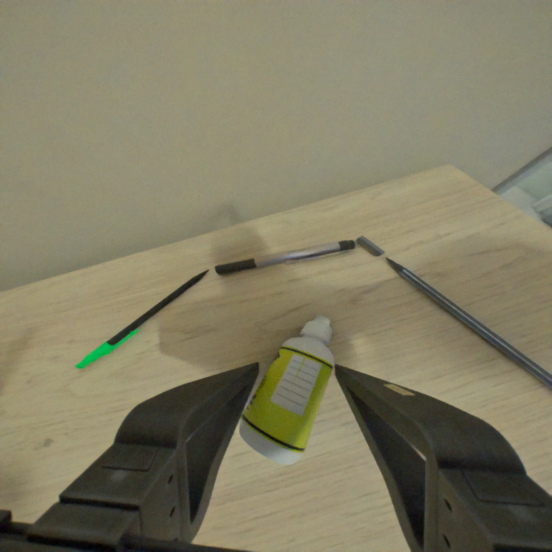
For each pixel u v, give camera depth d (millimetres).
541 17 139
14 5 80
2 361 165
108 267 198
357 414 87
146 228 226
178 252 197
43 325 176
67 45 93
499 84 181
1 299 194
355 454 116
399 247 174
